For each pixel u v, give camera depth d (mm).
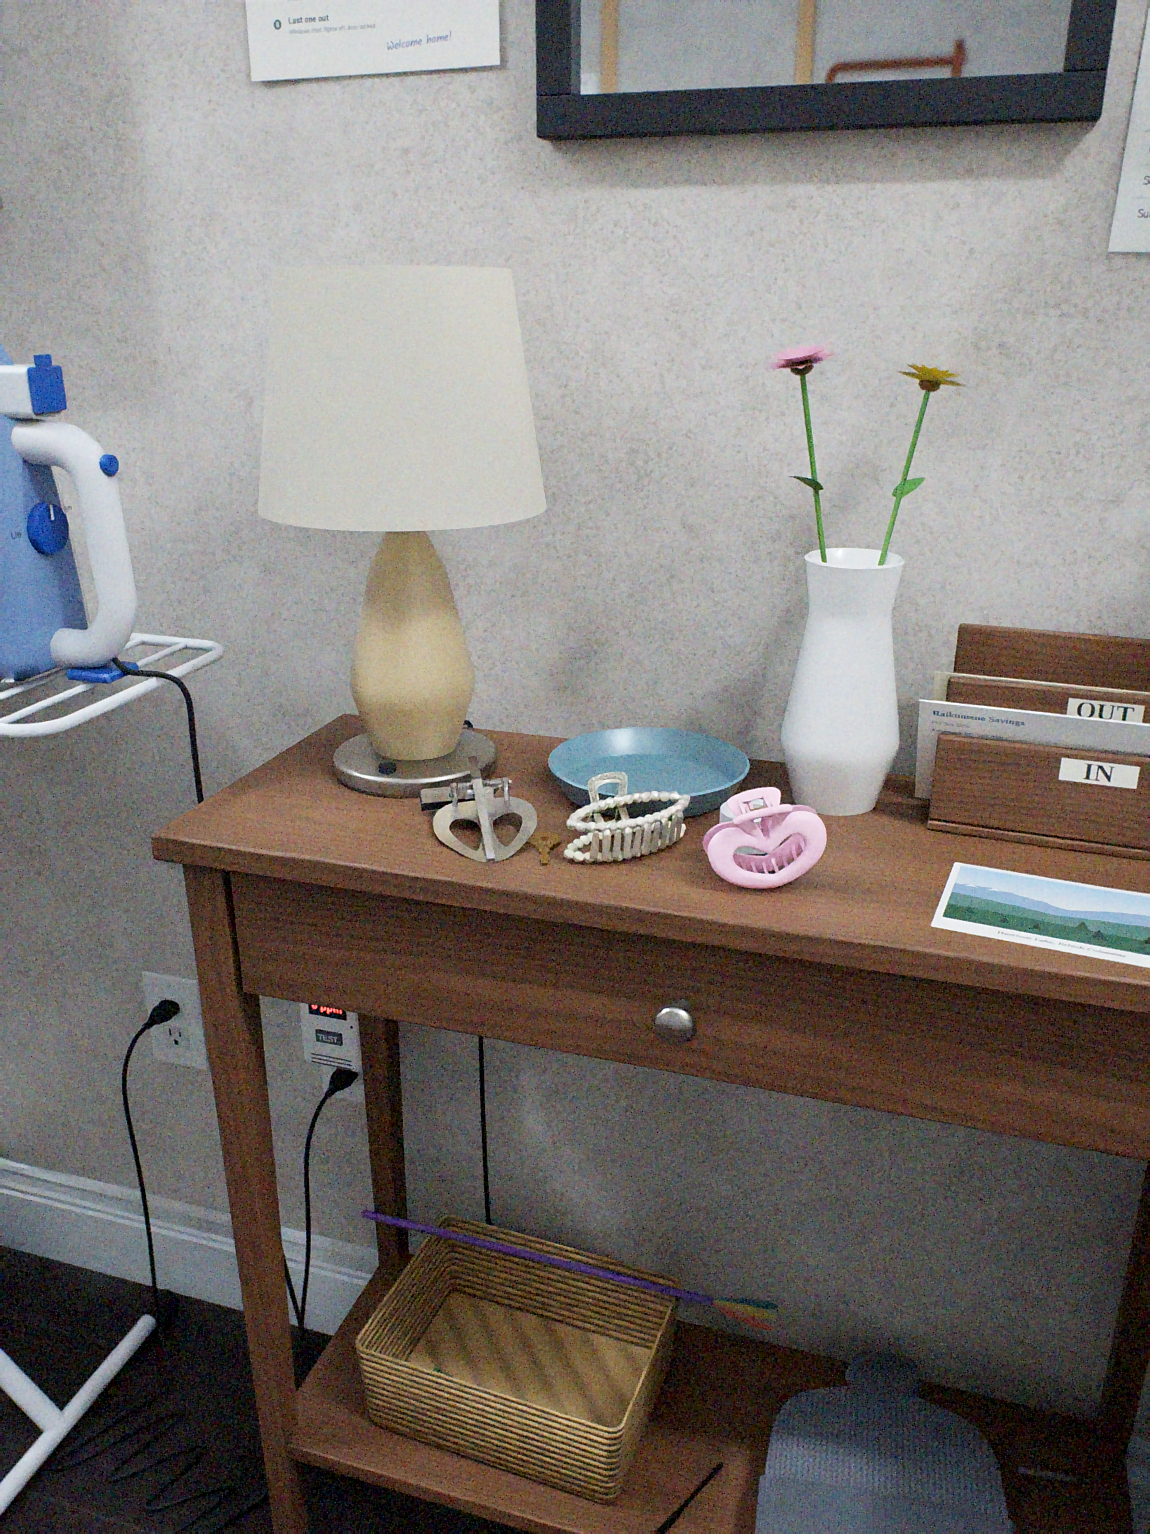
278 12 986
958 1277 1205
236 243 1066
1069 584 953
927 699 1018
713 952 816
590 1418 1170
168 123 1048
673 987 835
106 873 1366
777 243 934
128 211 1087
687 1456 1135
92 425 1173
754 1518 1078
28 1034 1496
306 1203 1298
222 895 929
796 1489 1051
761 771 1031
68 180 1094
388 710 967
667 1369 1216
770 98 882
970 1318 1217
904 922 783
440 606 961
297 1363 1455
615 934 835
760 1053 832
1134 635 952
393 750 993
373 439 840
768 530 1010
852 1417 1120
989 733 883
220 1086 1001
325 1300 1476
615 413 1016
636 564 1055
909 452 897
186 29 1015
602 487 1041
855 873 849
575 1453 1072
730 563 1030
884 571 875
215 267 1080
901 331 928
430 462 849
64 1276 1583
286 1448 1144
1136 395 895
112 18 1031
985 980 745
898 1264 1221
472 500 867
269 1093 1406
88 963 1423
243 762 1256
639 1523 1073
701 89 894
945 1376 1251
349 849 884
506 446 882
